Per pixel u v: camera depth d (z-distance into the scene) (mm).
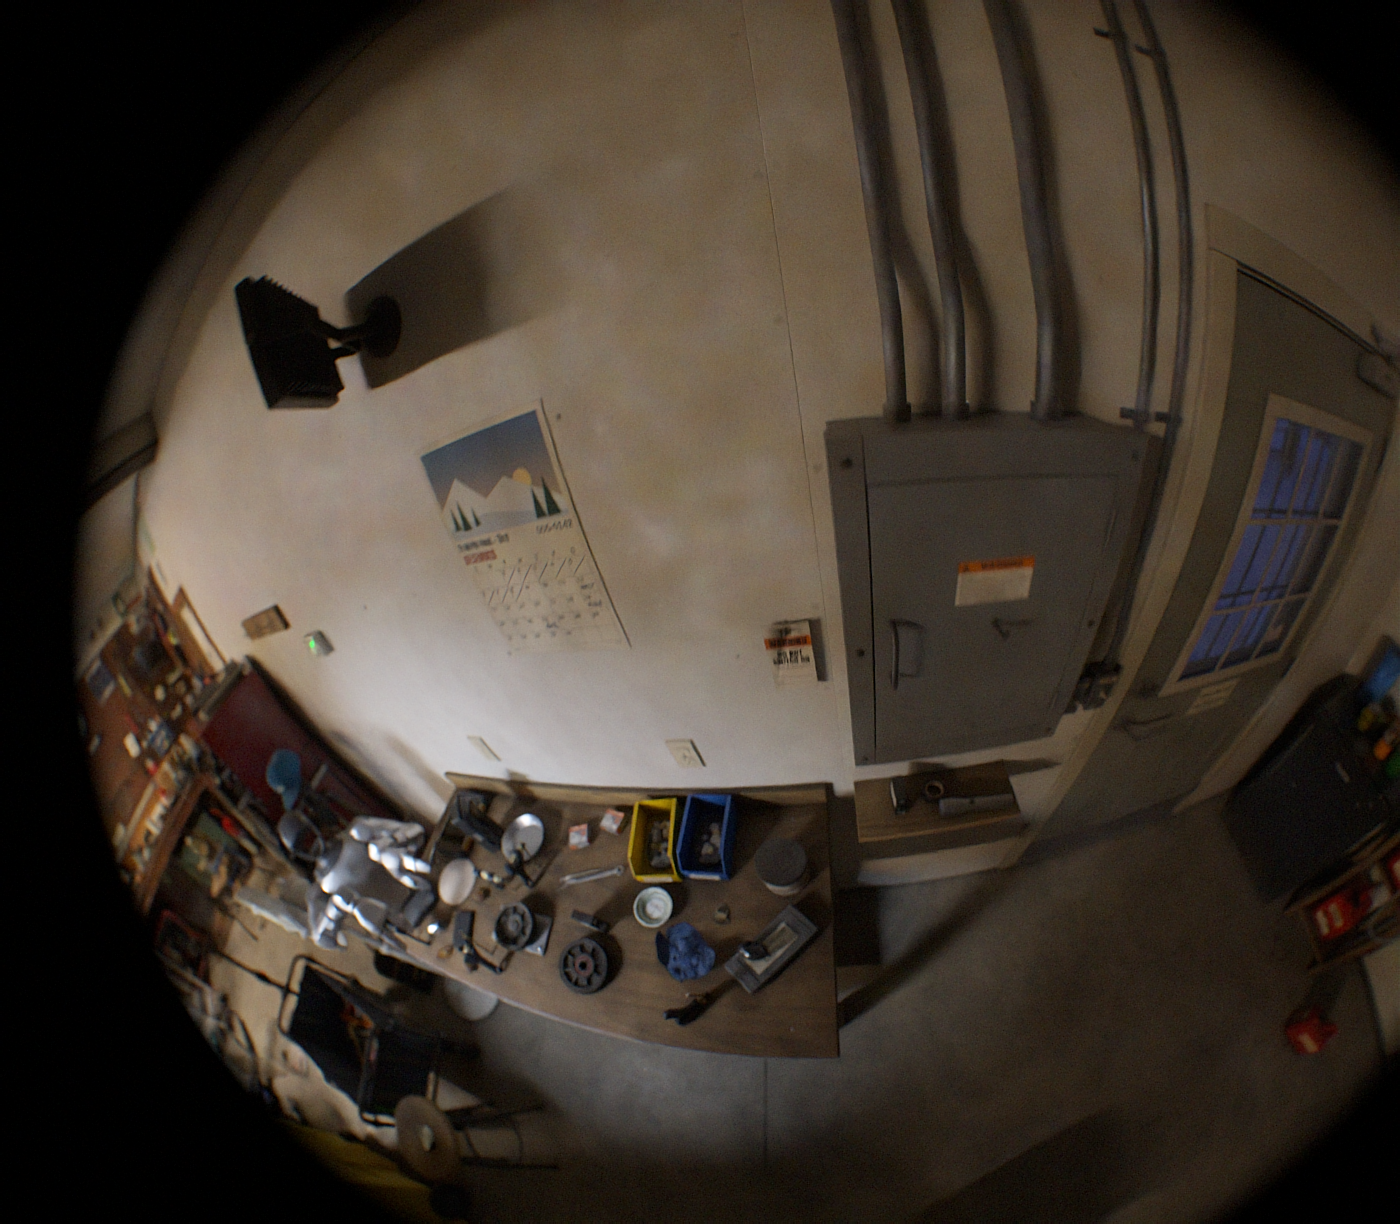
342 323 285
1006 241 335
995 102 218
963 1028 975
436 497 492
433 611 628
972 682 567
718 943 702
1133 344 391
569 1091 750
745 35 168
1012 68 168
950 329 365
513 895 762
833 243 349
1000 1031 931
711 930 726
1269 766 1032
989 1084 769
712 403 459
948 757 911
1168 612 673
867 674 550
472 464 470
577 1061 871
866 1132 691
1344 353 284
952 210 318
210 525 385
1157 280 329
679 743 843
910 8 128
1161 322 364
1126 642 709
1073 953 1099
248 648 702
